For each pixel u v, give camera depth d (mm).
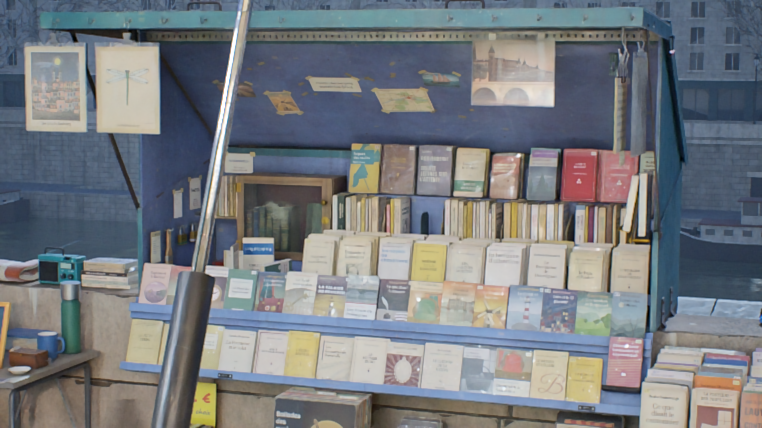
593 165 5176
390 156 5453
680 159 5158
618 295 4630
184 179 5554
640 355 4520
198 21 4377
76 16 4525
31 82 4578
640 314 4600
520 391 4662
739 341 4635
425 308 4841
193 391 661
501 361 4700
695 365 4425
